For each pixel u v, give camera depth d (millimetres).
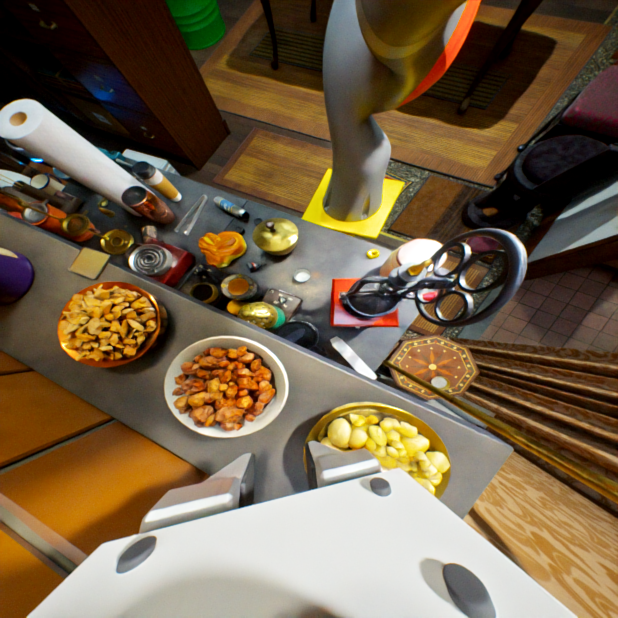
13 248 150
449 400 338
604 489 151
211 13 1587
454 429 105
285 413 116
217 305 447
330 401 113
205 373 99
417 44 191
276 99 1593
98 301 112
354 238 481
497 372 840
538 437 591
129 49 961
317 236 492
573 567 198
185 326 128
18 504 77
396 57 207
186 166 1625
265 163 1542
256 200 1522
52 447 101
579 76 1355
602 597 175
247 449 116
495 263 1287
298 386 116
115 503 88
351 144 395
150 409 125
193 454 119
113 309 113
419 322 1292
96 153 401
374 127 398
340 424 97
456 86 1433
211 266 445
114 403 128
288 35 1642
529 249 1200
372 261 471
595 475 160
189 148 1441
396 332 447
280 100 1588
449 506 102
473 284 1281
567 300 1217
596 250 847
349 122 354
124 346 119
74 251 144
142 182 567
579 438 482
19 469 87
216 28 1666
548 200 946
